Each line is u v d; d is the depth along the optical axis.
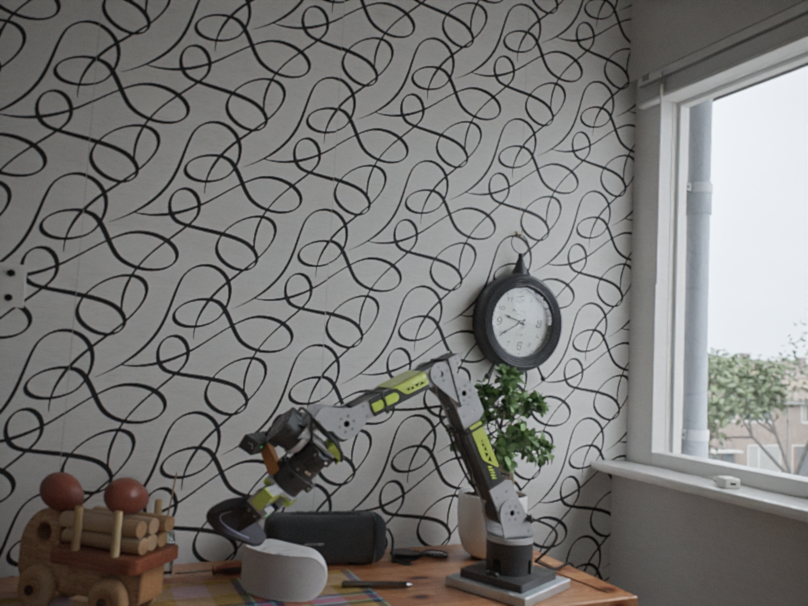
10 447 1.386
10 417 1.389
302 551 1.312
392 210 1.757
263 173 1.625
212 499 1.541
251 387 1.588
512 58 1.932
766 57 1.702
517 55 1.939
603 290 2.024
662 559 1.814
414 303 1.770
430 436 1.769
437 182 1.815
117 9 1.510
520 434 1.629
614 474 1.888
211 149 1.578
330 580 1.411
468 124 1.862
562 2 2.014
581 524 1.950
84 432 1.442
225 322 1.571
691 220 2.041
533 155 1.946
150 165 1.522
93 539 1.160
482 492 1.432
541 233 1.944
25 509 1.392
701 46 1.866
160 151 1.532
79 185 1.461
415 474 1.747
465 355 1.823
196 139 1.565
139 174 1.511
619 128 2.080
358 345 1.701
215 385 1.555
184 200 1.548
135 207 1.505
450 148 1.836
